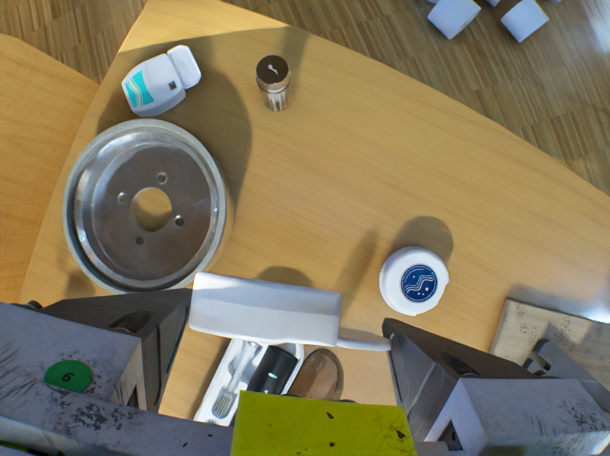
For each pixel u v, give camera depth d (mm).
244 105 334
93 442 51
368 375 336
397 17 1074
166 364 111
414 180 336
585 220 338
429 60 1075
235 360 324
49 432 50
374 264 336
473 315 337
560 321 326
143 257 324
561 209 337
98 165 308
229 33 333
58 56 1064
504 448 69
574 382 88
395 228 336
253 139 334
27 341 67
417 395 107
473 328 337
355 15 1072
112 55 1066
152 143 323
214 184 302
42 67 301
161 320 99
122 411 59
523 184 337
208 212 324
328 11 1072
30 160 362
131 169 323
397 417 58
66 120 377
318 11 1071
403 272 315
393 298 315
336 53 334
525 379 88
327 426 54
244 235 335
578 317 327
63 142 394
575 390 84
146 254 324
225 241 323
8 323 70
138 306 107
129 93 313
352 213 335
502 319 330
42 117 343
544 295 338
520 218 337
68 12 1063
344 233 335
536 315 326
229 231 326
